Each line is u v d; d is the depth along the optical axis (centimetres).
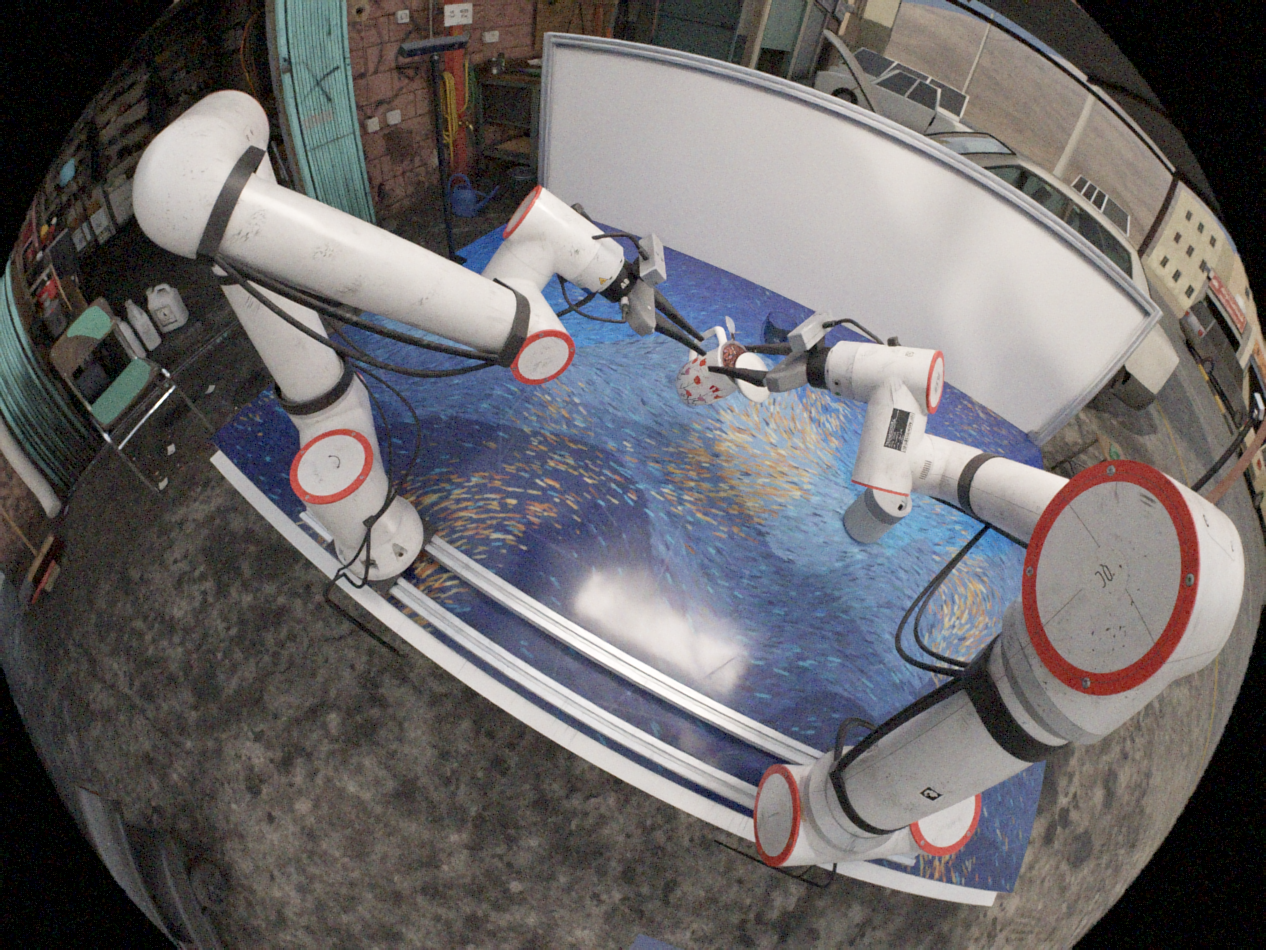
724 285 130.7
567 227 50.6
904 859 49.3
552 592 72.3
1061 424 104.5
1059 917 74.9
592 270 54.6
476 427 88.9
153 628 113.9
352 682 122.7
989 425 114.4
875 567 82.3
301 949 68.8
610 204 137.4
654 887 101.6
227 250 24.9
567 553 76.5
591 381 99.9
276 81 148.2
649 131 113.3
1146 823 89.3
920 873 49.8
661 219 133.5
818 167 99.8
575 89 111.6
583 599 72.3
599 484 85.1
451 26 203.0
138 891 33.2
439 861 97.9
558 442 89.3
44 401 101.8
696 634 71.3
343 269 31.8
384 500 57.7
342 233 30.6
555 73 109.6
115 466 144.3
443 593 69.5
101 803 45.8
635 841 109.1
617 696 64.3
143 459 149.7
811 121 91.8
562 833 108.2
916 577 82.1
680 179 120.7
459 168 290.0
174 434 160.1
